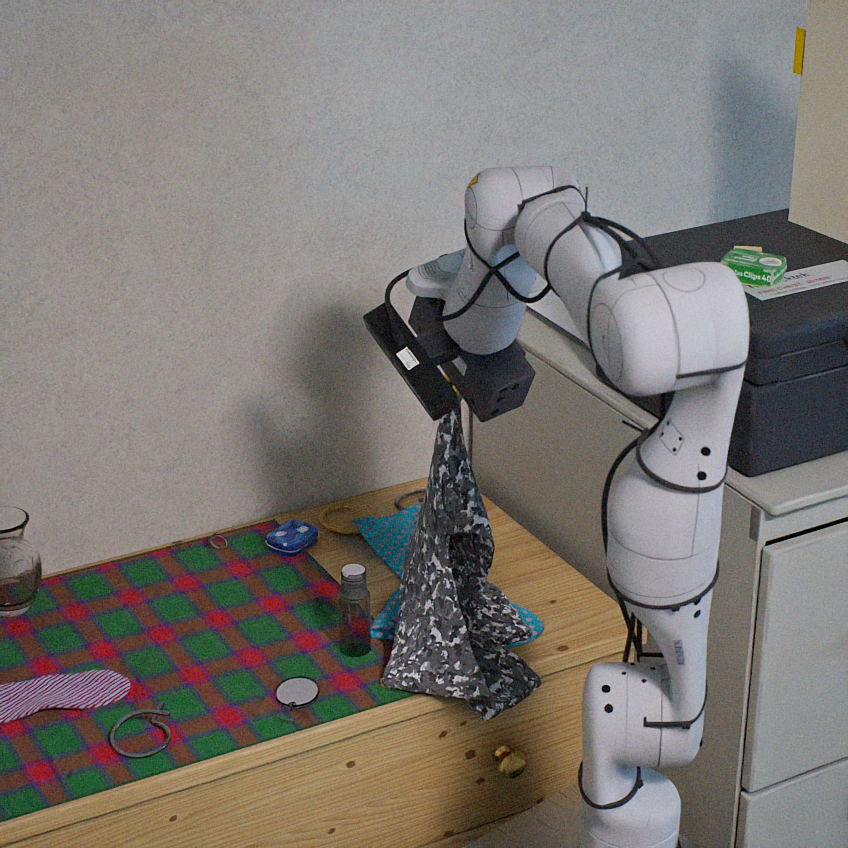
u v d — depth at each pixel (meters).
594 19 2.349
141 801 1.895
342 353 2.355
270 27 2.141
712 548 1.584
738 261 2.030
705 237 2.156
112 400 2.224
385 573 2.255
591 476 2.240
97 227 2.131
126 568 2.262
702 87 2.470
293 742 1.962
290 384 2.335
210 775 1.925
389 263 2.339
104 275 2.158
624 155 2.451
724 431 1.512
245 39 2.132
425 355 1.856
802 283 2.034
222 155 2.173
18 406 2.167
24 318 2.130
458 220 2.364
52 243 2.112
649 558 1.570
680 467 1.537
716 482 1.539
